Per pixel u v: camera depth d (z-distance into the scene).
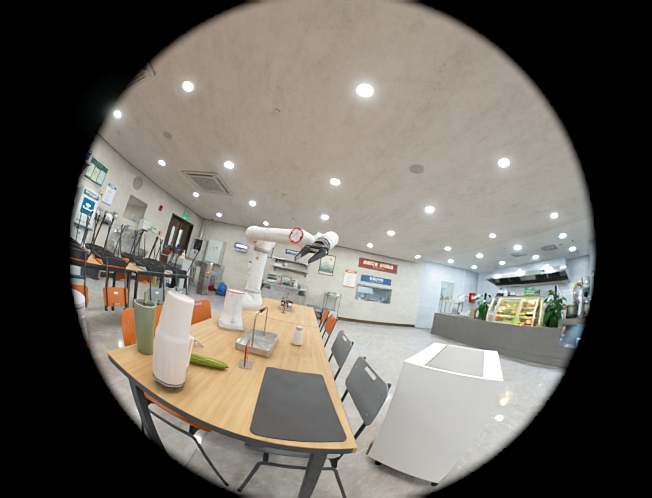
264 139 1.850
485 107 0.811
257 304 1.117
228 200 3.992
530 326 2.063
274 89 1.147
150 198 3.153
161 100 0.956
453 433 0.421
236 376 0.481
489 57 0.384
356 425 1.045
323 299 6.368
